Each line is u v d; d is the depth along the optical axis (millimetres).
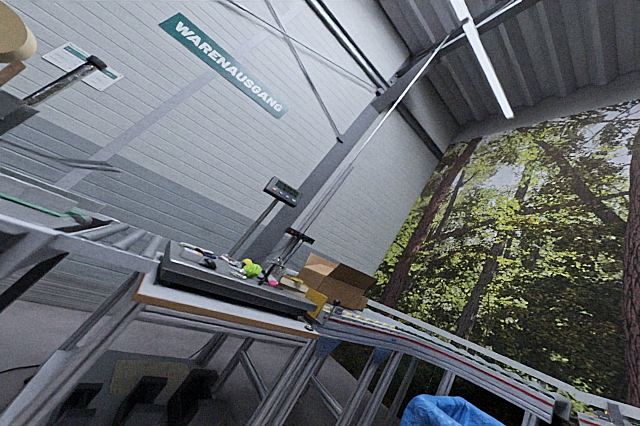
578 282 1622
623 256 1564
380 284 2737
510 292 1842
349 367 2288
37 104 875
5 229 382
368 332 1046
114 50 1469
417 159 3307
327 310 951
